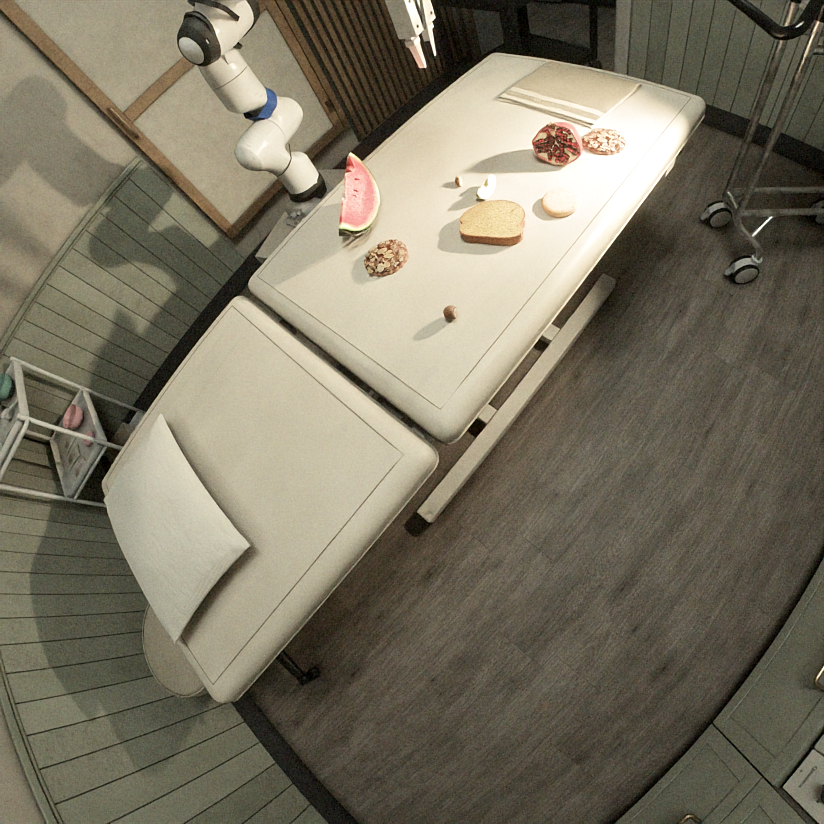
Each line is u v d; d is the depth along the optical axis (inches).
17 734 22.62
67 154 40.70
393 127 80.55
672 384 47.71
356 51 61.69
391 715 45.55
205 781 33.77
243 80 28.79
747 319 46.48
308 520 26.60
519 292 27.05
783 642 29.85
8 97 30.29
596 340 52.86
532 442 51.49
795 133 45.92
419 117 37.66
